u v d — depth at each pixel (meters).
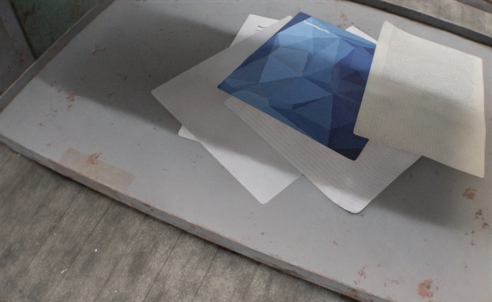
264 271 0.634
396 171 0.535
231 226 0.496
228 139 0.575
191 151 0.563
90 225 0.676
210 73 0.656
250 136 0.578
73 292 0.603
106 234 0.666
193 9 0.767
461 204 0.515
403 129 0.590
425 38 0.730
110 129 0.585
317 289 0.616
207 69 0.661
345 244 0.482
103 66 0.668
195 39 0.710
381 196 0.522
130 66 0.667
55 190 0.716
